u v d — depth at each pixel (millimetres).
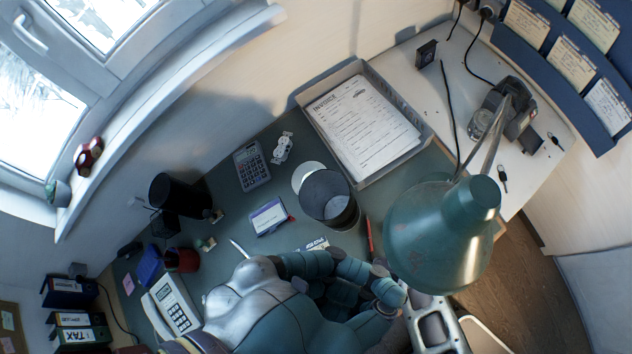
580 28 309
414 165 643
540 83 541
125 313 708
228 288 197
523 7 434
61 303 589
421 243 219
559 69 449
